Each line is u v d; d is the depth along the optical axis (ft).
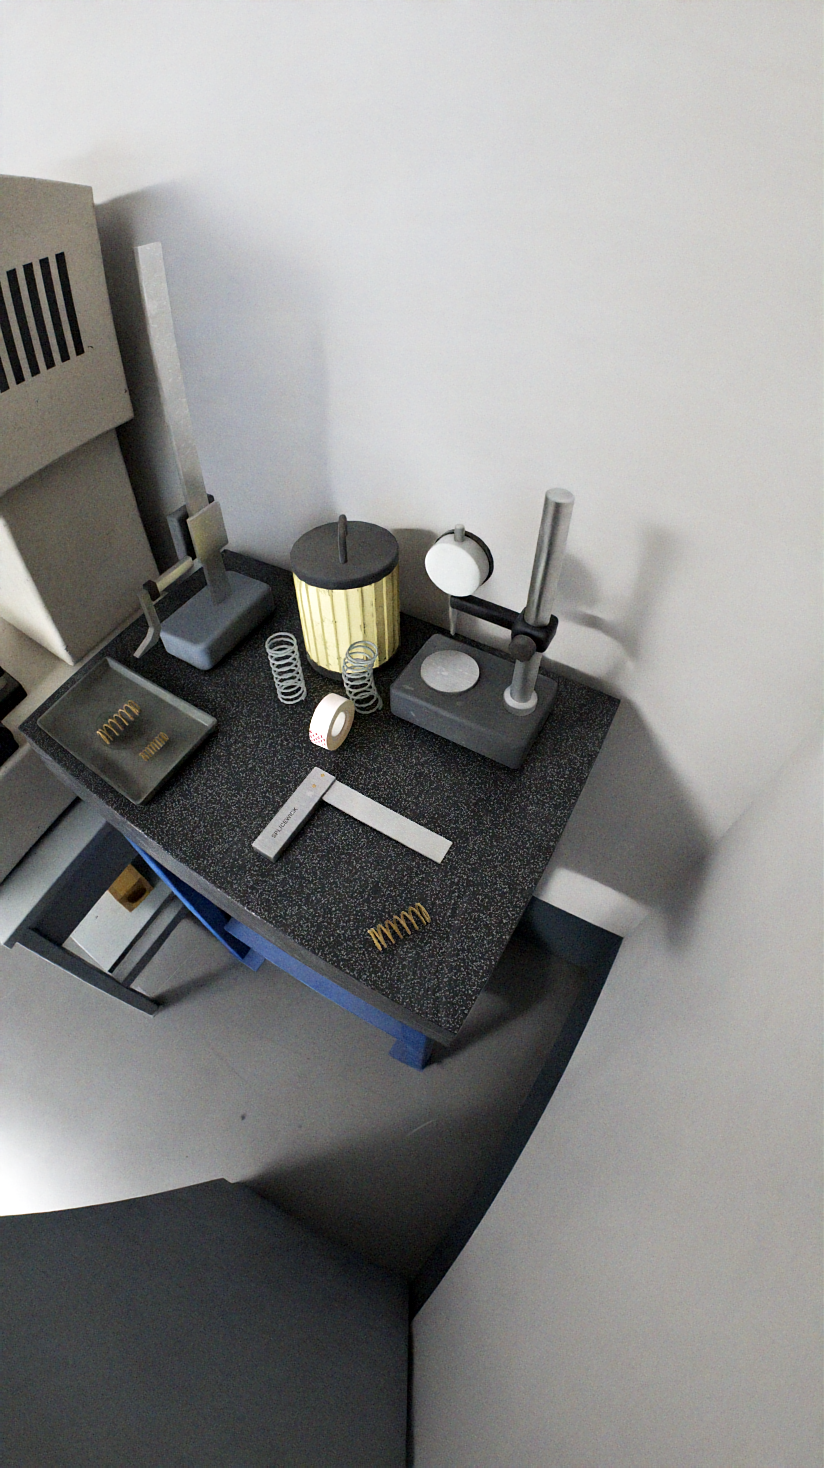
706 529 1.481
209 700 2.003
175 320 1.827
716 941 1.739
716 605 1.631
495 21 0.628
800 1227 0.497
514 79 0.767
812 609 1.441
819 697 1.614
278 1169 3.111
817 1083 0.735
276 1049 3.712
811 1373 0.216
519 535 1.855
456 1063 3.689
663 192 0.871
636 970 2.660
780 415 1.134
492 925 1.498
